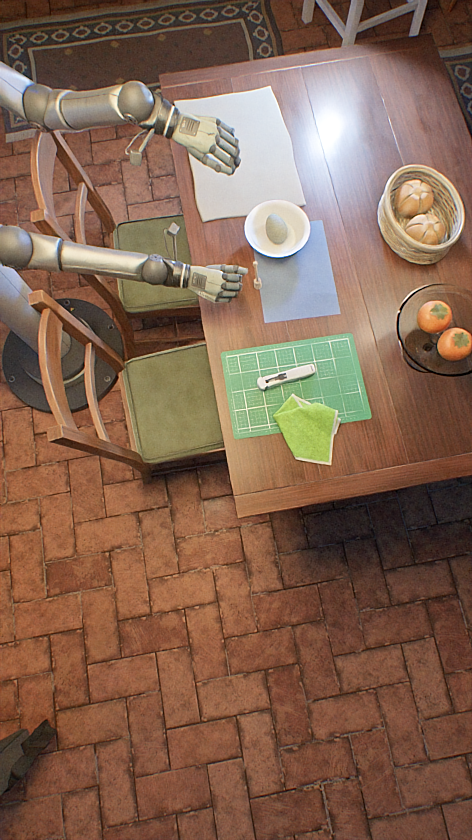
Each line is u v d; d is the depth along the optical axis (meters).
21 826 1.588
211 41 2.420
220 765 1.624
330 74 1.389
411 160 1.310
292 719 1.657
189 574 1.781
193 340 2.018
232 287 1.099
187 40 2.424
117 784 1.615
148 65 2.387
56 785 1.616
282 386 1.149
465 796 1.593
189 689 1.685
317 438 1.111
